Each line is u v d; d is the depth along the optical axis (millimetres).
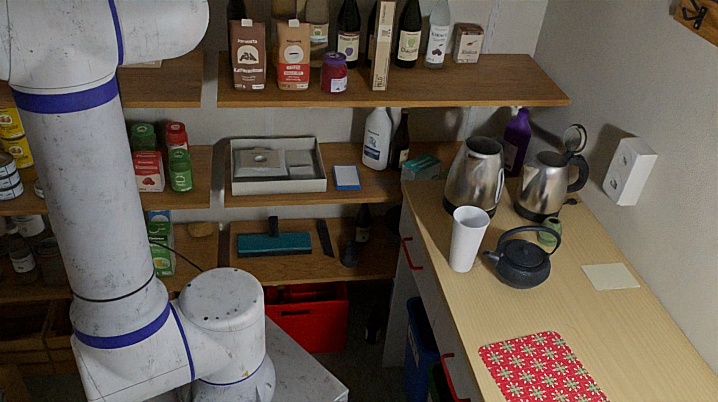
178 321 1091
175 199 1866
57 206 871
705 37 1328
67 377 2241
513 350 1355
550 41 2027
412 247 1800
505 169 2130
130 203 917
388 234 2260
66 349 2172
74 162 831
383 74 1771
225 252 2462
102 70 810
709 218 1357
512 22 2058
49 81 770
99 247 907
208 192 1909
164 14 801
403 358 2381
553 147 2031
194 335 1089
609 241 1706
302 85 1746
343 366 2384
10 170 1756
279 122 2139
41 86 772
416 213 1733
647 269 1574
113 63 819
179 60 1844
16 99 800
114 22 773
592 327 1436
